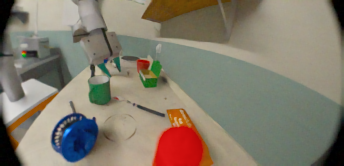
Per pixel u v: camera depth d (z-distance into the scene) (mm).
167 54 639
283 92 117
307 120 66
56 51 587
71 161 74
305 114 72
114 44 257
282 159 84
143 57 1185
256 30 166
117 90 380
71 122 108
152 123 269
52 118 134
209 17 303
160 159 68
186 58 437
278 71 129
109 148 154
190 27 410
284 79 117
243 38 200
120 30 905
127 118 258
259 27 158
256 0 148
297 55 92
